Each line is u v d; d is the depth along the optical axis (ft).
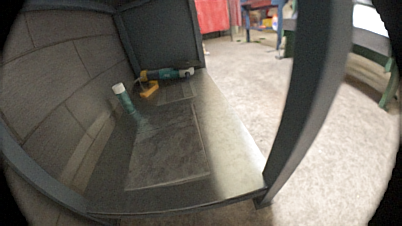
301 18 0.327
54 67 1.104
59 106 1.147
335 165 1.254
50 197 0.658
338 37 0.249
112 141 1.769
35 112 0.811
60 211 0.751
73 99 1.390
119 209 0.940
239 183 0.992
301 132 0.483
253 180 0.983
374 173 0.840
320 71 0.327
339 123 1.750
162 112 2.138
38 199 0.575
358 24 1.619
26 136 0.663
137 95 3.049
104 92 2.120
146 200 1.000
